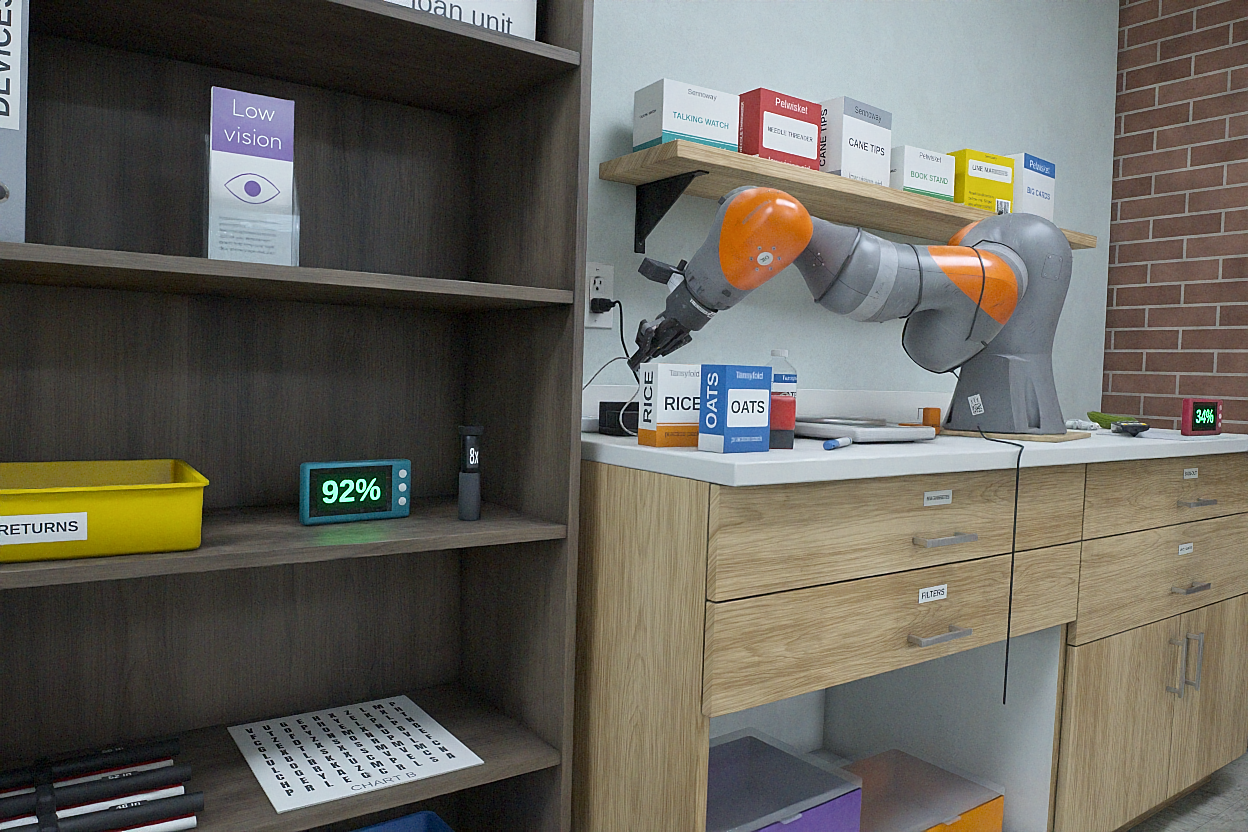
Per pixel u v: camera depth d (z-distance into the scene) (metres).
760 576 1.157
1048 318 1.735
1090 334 2.768
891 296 1.377
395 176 1.447
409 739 1.303
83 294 1.203
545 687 1.320
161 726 1.290
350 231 1.410
